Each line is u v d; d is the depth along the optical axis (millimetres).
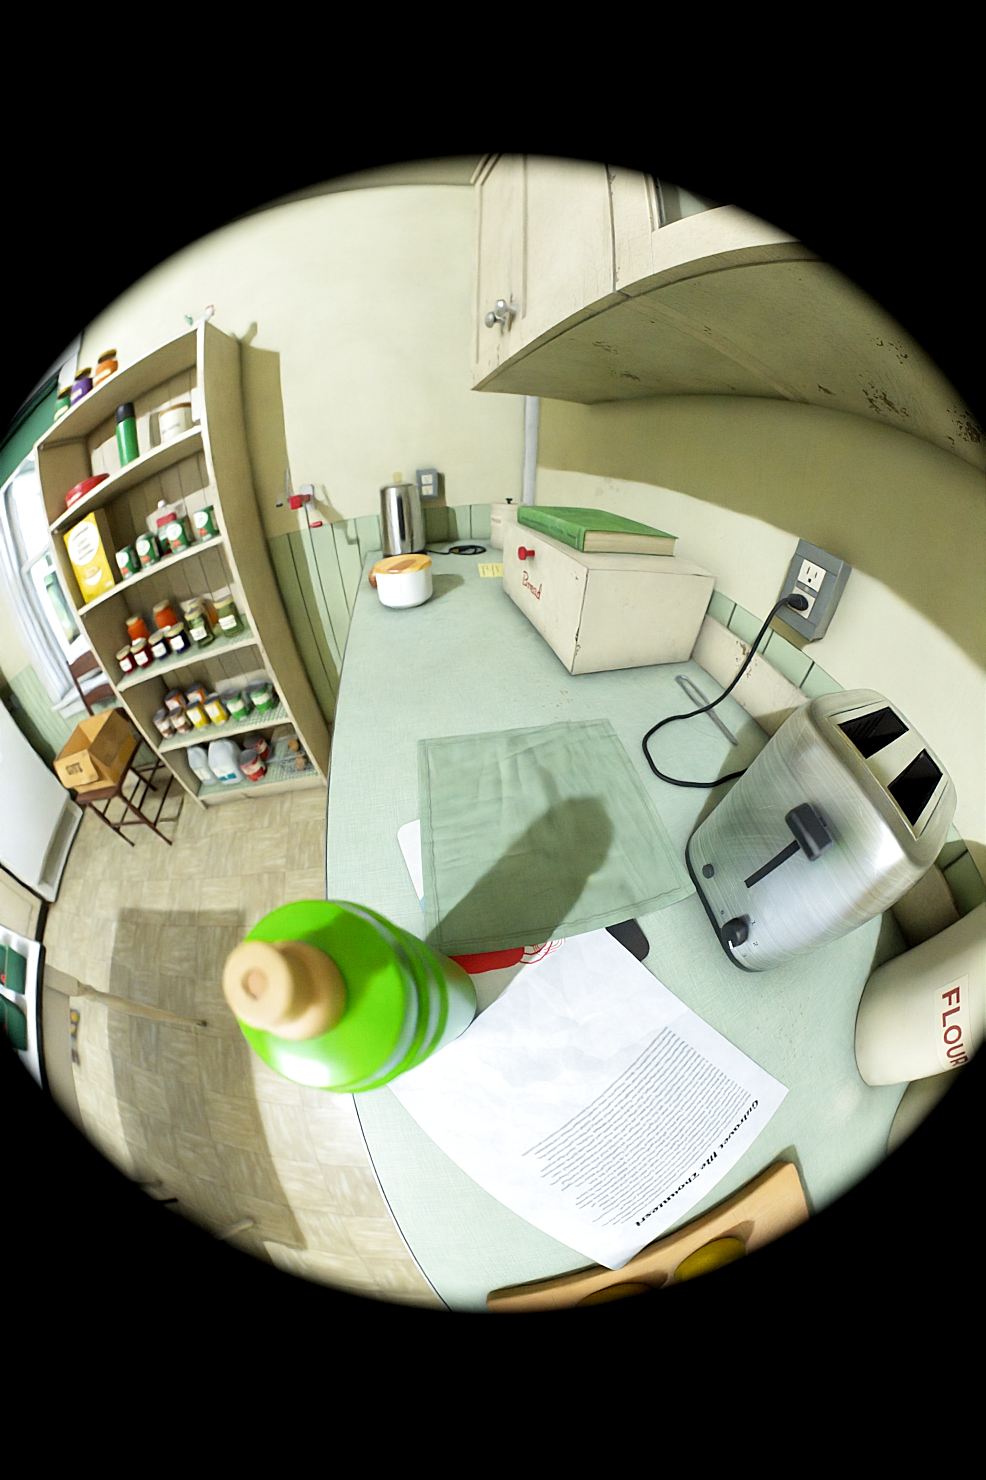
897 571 166
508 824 318
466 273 391
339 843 299
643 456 519
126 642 789
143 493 549
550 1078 159
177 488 617
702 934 233
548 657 537
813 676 333
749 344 113
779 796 171
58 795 843
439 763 374
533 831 312
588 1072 160
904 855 81
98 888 818
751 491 333
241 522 713
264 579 918
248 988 52
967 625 91
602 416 574
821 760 141
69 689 830
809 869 142
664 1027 179
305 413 655
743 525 375
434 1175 95
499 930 245
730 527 401
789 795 163
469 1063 168
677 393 347
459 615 647
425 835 307
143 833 1120
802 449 218
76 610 486
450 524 1096
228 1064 532
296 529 928
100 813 852
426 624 619
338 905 93
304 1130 437
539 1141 120
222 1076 487
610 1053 170
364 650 553
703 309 91
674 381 295
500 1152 113
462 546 1051
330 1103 539
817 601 268
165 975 686
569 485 828
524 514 555
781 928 157
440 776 361
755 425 264
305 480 822
